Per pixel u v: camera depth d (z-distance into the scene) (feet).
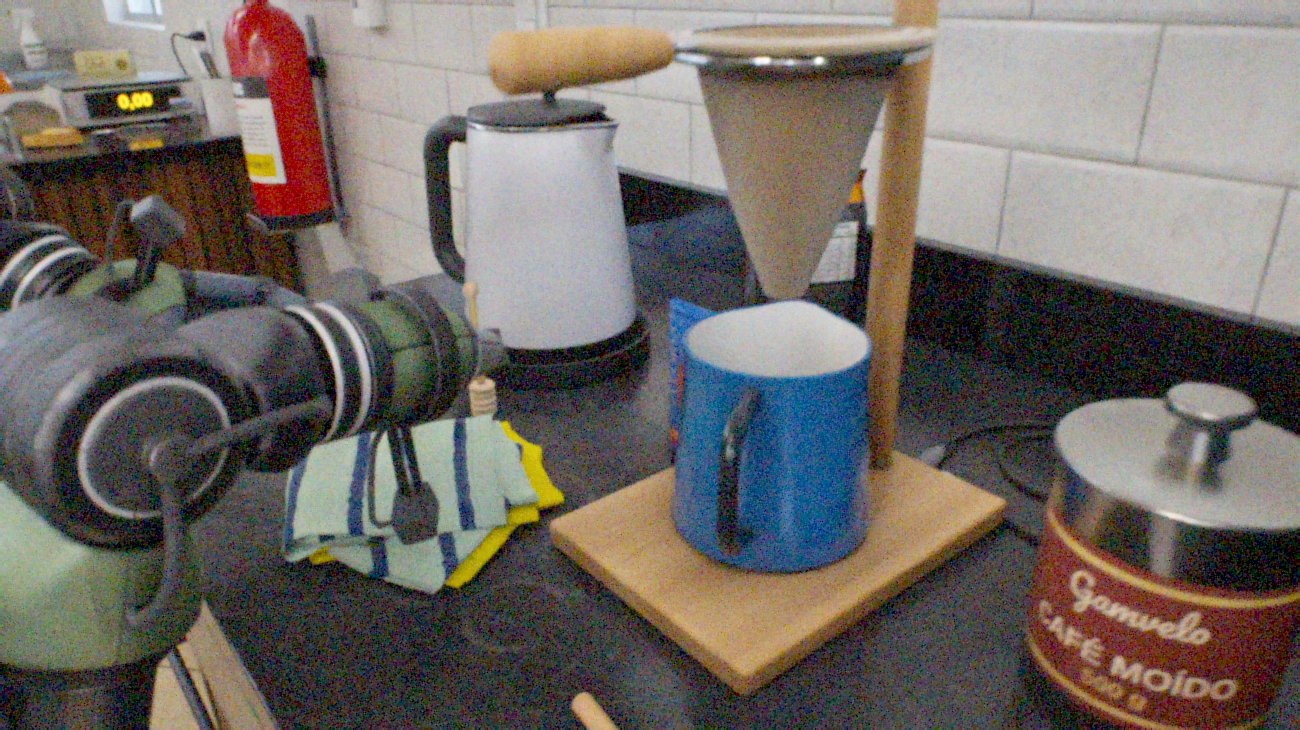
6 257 1.730
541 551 1.782
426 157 2.668
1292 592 1.134
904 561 1.629
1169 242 2.173
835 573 1.602
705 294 3.152
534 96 4.173
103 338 0.938
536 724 1.374
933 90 2.555
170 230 1.746
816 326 1.758
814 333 1.762
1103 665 1.248
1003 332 2.506
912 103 1.609
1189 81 2.043
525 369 2.443
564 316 2.433
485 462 1.995
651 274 3.372
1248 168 2.000
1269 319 2.032
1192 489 1.149
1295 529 1.076
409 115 5.268
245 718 1.676
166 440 0.933
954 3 2.434
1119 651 1.224
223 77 7.045
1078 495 1.231
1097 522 1.203
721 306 3.037
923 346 2.682
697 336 1.703
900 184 1.670
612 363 2.506
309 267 7.593
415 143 5.309
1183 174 2.107
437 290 3.261
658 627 1.550
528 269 2.386
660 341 2.766
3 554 0.966
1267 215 1.996
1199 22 1.996
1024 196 2.430
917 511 1.776
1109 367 2.295
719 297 3.120
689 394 1.605
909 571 1.624
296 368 1.088
